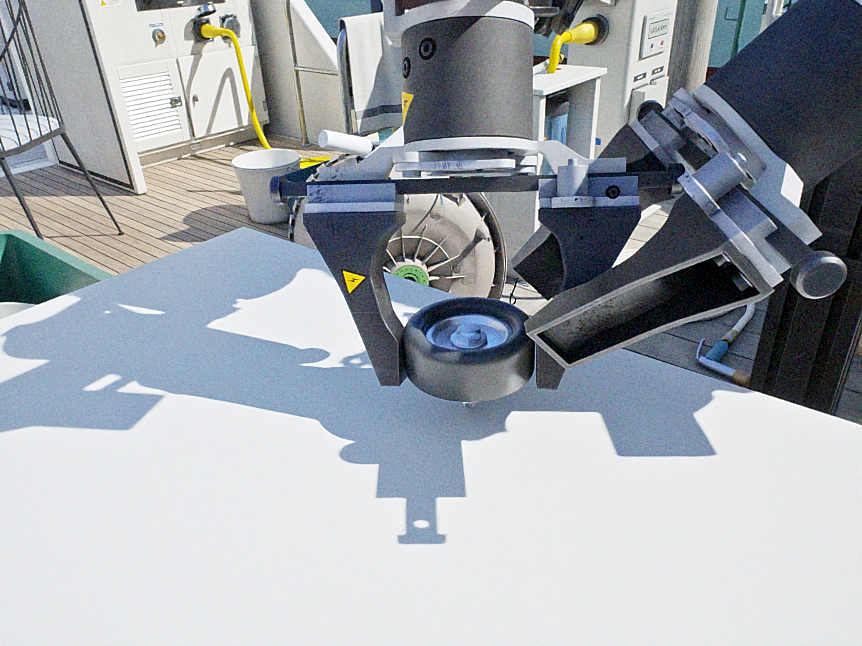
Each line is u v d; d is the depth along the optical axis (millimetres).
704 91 248
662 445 295
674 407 317
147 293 445
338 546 253
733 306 225
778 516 257
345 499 274
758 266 214
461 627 221
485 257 1697
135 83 3341
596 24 2213
